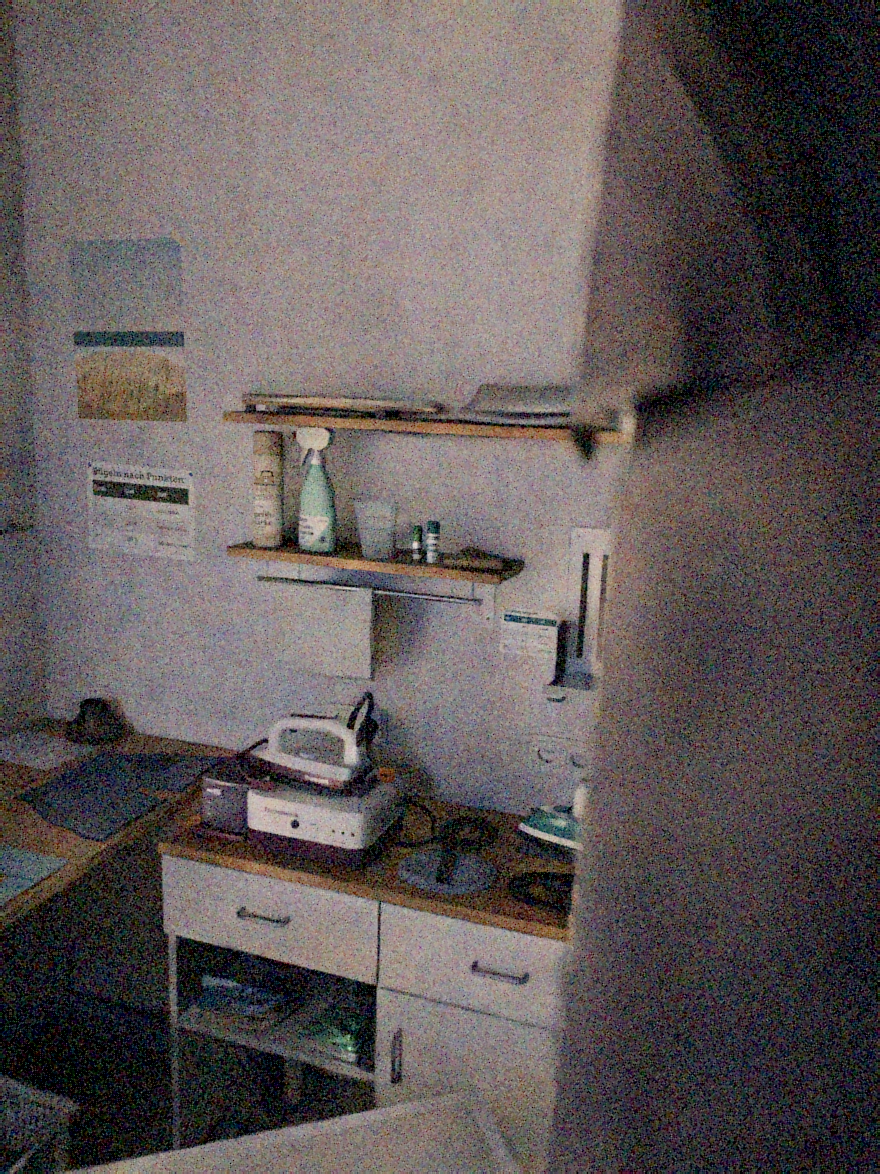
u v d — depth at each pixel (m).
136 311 2.278
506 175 1.948
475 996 1.829
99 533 2.429
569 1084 0.408
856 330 0.311
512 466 2.053
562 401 1.822
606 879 0.384
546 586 2.077
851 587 0.324
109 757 2.295
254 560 2.300
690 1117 0.383
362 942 1.891
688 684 0.355
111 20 2.167
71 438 2.407
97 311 2.313
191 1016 2.120
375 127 2.017
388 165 2.022
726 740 0.352
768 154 0.305
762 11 0.314
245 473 2.265
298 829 1.927
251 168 2.122
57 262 2.327
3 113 2.247
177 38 2.123
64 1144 2.138
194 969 2.150
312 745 2.341
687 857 0.365
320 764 1.973
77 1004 2.691
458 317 2.033
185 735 2.458
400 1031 1.891
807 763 0.340
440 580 2.154
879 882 0.338
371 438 2.146
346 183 2.059
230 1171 1.314
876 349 0.310
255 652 2.345
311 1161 1.335
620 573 0.375
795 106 0.309
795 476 0.326
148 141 2.191
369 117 2.017
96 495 2.411
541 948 1.765
